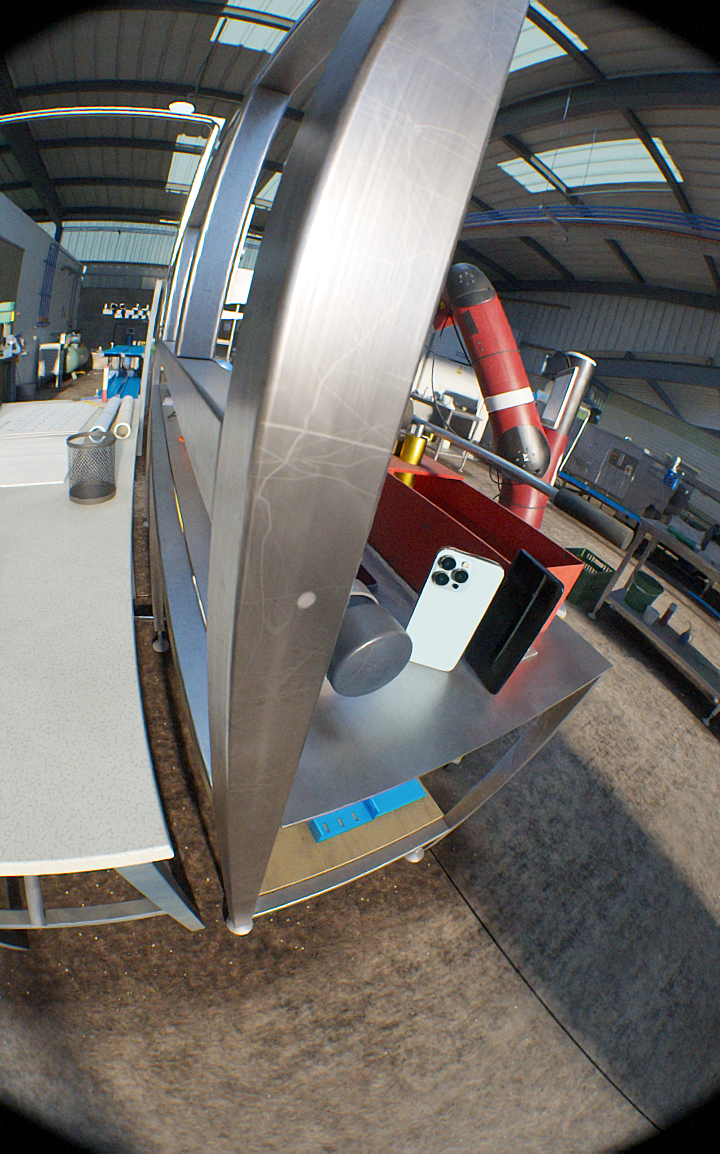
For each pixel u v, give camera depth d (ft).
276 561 0.339
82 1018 1.019
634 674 6.964
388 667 0.979
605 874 3.090
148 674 4.252
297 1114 0.797
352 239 0.200
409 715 1.187
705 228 3.786
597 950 2.238
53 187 12.119
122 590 1.215
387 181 0.176
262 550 0.325
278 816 0.722
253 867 0.933
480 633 1.416
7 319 8.420
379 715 1.160
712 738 5.540
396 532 1.932
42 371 16.680
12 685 0.757
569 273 22.737
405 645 0.983
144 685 4.099
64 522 1.450
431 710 1.227
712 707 6.527
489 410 2.374
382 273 0.225
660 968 1.840
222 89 7.189
